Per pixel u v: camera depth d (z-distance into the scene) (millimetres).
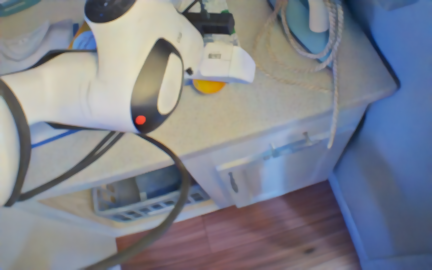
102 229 1133
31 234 827
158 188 1319
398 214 812
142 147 645
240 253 1307
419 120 621
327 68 683
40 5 889
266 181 1054
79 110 396
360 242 1198
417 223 711
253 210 1392
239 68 536
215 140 635
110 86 376
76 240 1049
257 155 834
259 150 778
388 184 840
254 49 721
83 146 660
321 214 1349
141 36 385
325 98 653
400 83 658
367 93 647
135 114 374
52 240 913
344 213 1303
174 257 1325
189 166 804
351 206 1228
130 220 1259
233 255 1306
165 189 1321
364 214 1095
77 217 994
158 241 1367
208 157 788
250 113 655
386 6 509
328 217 1338
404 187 748
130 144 651
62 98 400
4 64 758
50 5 883
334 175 1347
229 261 1295
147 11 386
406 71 624
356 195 1134
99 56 383
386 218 902
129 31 375
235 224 1371
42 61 421
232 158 773
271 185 1121
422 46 552
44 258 839
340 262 1235
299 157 928
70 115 406
